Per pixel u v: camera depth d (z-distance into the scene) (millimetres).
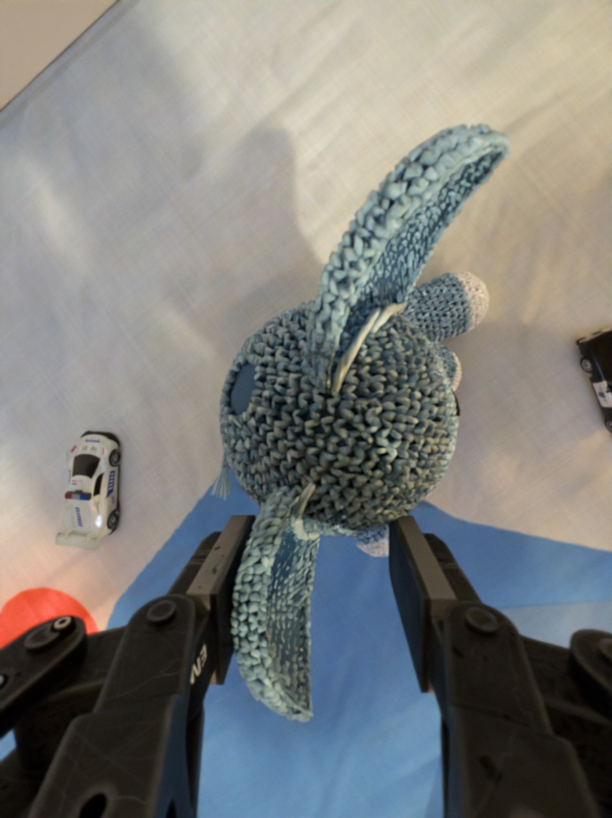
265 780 248
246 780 249
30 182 255
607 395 205
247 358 96
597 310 218
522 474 225
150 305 248
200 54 240
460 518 230
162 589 252
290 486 88
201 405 246
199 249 243
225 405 101
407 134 227
